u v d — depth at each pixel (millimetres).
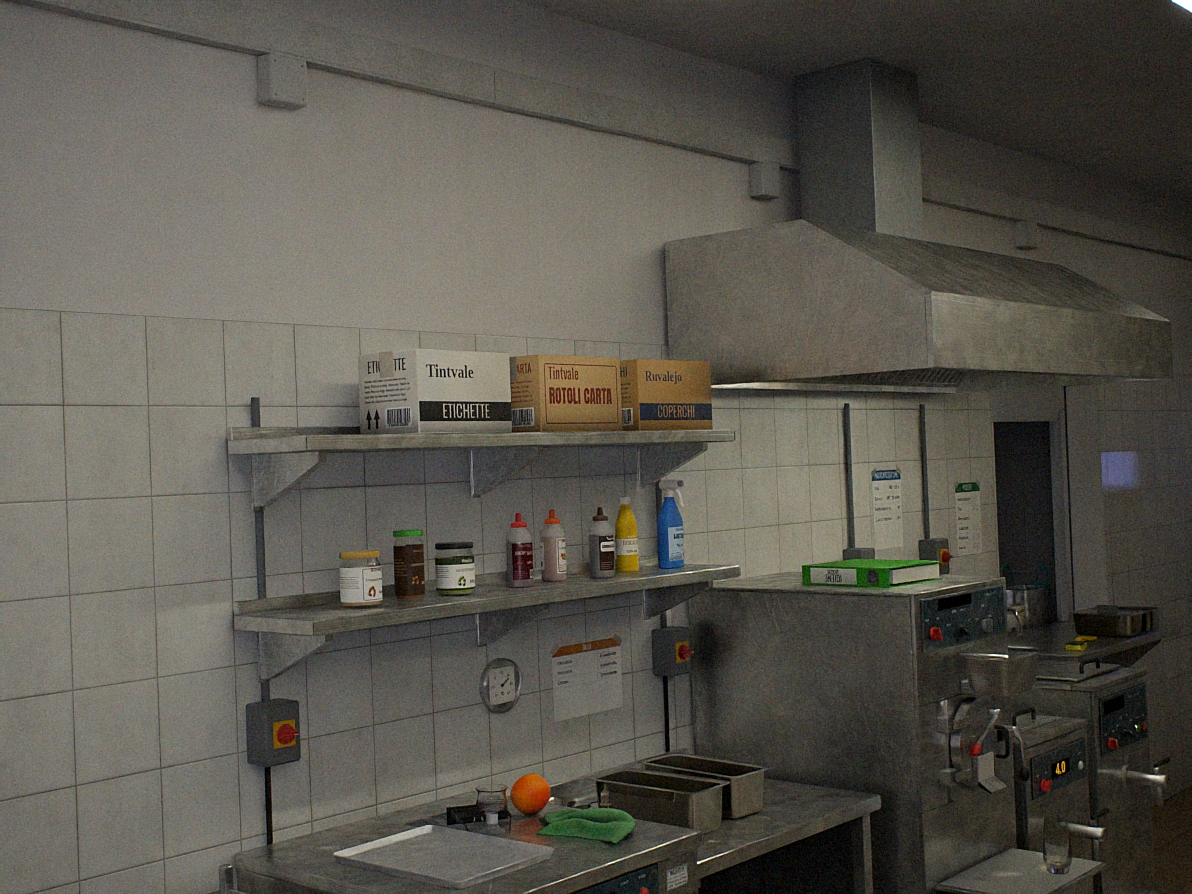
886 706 4099
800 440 5106
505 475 3812
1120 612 6613
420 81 3802
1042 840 4570
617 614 4348
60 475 3051
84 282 3121
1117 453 7166
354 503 3626
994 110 5696
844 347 4115
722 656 4483
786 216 5115
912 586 4250
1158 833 6816
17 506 2978
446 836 3363
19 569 2977
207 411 3321
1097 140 6331
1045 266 5290
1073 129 6093
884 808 4108
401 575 3496
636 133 4456
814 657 4258
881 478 5497
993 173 6312
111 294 3167
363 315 3686
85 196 3130
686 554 4605
